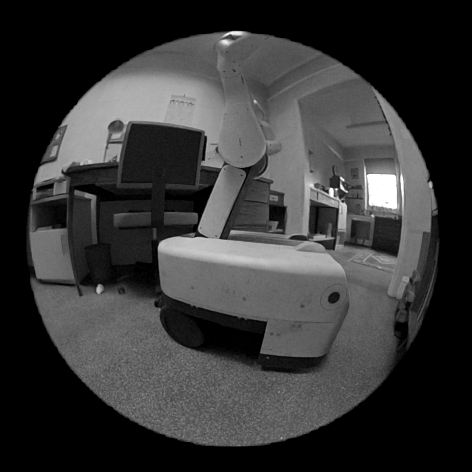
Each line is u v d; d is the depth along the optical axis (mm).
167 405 181
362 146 2381
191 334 404
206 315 351
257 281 295
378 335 338
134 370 262
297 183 1415
